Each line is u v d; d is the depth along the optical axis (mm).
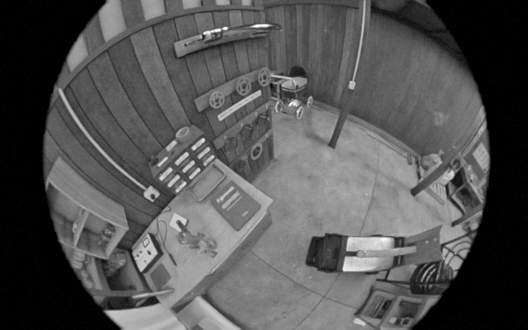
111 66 201
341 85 2270
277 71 2973
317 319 649
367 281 827
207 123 875
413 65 890
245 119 1157
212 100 788
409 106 1414
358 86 2020
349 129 2485
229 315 753
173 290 409
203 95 717
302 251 1271
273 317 745
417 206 1210
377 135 2332
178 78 543
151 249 536
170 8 238
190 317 549
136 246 563
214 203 800
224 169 996
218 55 649
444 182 1010
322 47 1910
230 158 1279
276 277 1098
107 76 208
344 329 427
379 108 1974
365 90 1966
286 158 2138
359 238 667
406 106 1469
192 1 294
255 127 1376
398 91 1441
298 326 619
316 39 1842
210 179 943
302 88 2373
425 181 1074
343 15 1131
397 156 1923
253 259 1255
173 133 687
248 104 1122
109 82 233
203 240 512
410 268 648
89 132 221
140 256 480
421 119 1313
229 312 784
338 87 2350
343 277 963
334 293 851
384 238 609
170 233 679
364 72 1731
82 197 167
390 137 2131
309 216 1535
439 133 1042
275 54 2665
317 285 969
